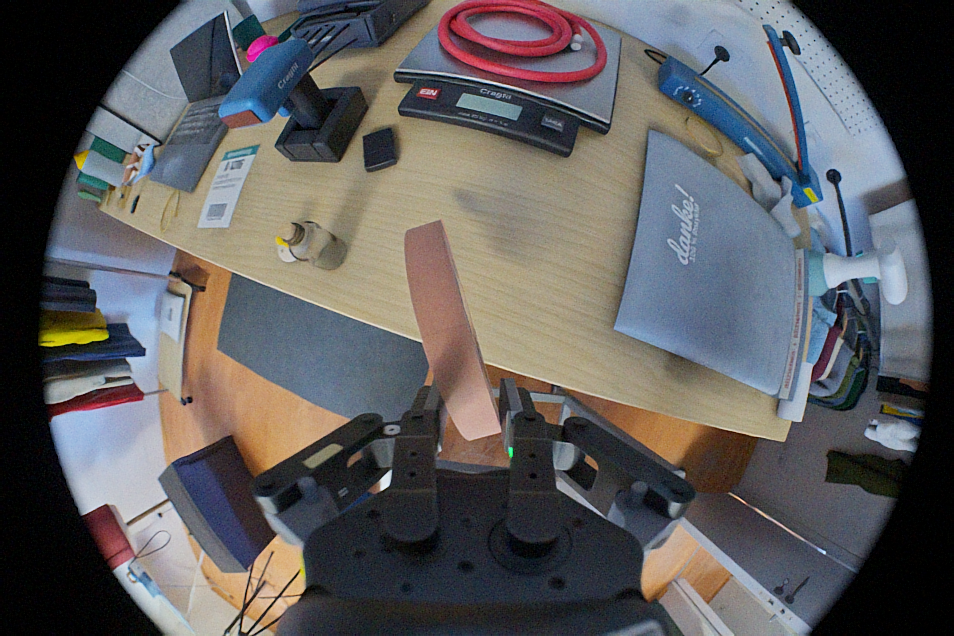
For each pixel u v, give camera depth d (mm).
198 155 261
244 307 1096
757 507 928
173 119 246
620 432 580
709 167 274
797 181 271
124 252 572
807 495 601
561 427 110
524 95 278
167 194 273
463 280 301
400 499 56
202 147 262
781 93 199
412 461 74
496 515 62
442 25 241
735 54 201
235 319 1093
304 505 62
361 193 296
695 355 278
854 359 383
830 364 417
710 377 316
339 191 294
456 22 251
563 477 103
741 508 969
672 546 1211
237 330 1094
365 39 266
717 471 1218
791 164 267
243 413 1100
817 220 427
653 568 1207
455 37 265
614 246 308
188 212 279
